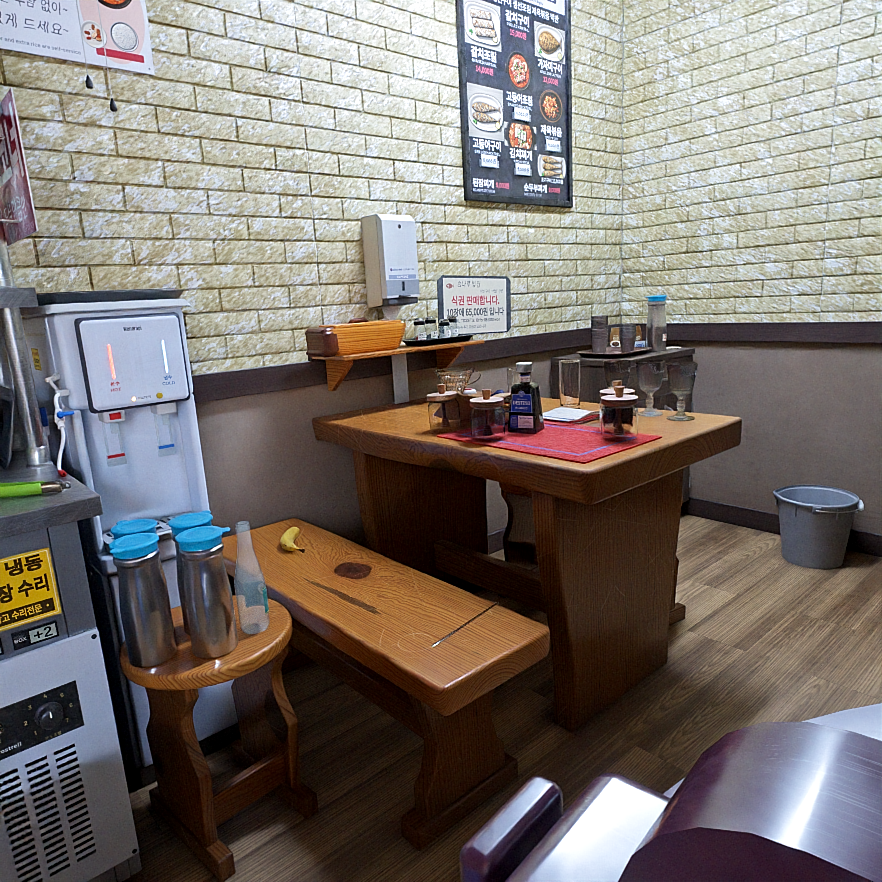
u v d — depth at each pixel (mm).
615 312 3213
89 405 1364
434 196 2383
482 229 2559
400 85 2225
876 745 138
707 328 2910
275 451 2094
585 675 1653
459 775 1387
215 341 1920
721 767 145
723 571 2526
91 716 1158
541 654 1325
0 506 1059
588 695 1675
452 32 2341
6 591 1056
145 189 1743
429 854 1320
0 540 1042
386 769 1566
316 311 2126
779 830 119
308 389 2144
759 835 119
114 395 1385
